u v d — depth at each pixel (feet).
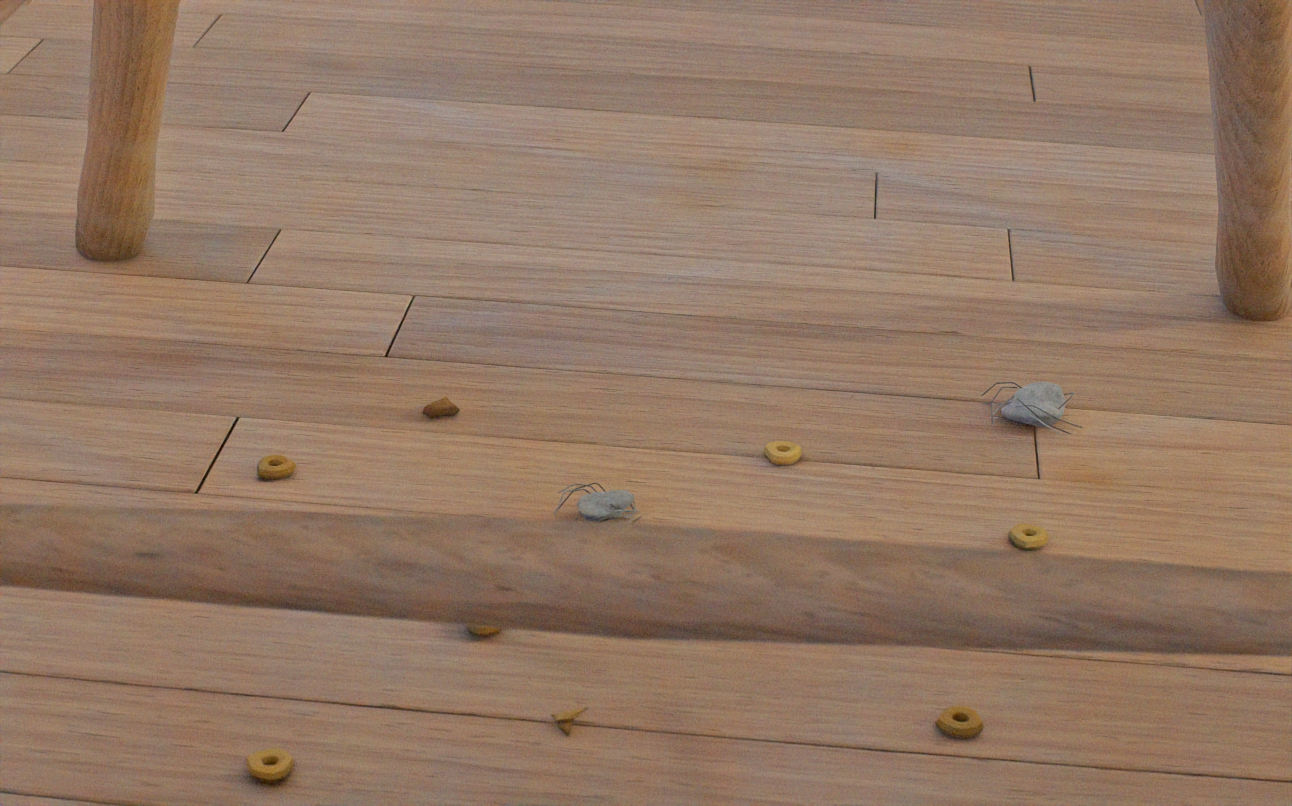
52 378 2.807
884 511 2.585
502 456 2.669
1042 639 1.648
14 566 1.664
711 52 3.988
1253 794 2.133
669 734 2.192
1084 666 2.319
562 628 1.660
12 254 3.132
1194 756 2.184
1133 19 4.256
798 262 3.195
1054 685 2.287
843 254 3.225
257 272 3.104
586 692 2.250
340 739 2.166
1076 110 3.795
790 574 1.641
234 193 3.349
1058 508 2.604
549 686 2.257
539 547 1.649
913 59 3.996
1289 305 3.080
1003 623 1.640
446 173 3.445
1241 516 2.601
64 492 2.559
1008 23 4.201
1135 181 3.518
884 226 3.320
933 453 2.712
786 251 3.228
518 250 3.198
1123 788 2.136
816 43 4.052
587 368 2.879
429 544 1.653
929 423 2.780
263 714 2.197
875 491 2.625
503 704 2.227
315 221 3.267
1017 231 3.324
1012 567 1.647
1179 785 2.143
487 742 2.170
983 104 3.802
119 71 2.926
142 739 2.153
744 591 1.638
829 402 2.820
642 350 2.930
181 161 3.455
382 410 2.762
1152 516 2.595
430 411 2.740
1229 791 2.136
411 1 4.192
